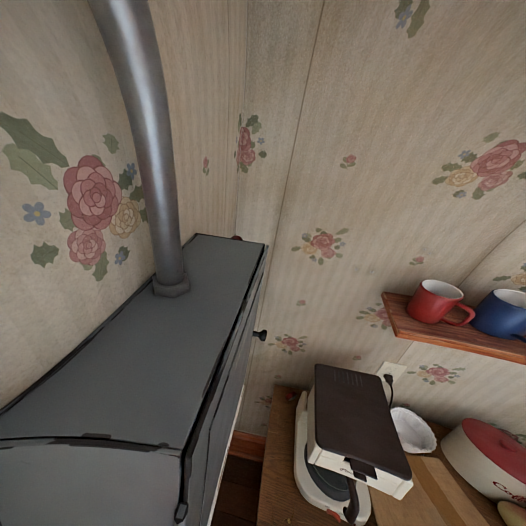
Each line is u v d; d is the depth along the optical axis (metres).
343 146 0.549
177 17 0.281
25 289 0.167
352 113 0.516
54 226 0.174
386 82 0.489
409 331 0.606
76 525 0.228
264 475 0.852
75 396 0.186
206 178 0.414
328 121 0.528
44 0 0.172
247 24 0.481
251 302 0.328
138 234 0.264
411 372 0.937
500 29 0.464
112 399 0.185
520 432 0.998
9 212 0.151
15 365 0.179
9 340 0.170
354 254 0.693
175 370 0.206
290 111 0.528
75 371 0.200
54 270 0.181
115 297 0.252
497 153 0.530
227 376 0.248
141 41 0.165
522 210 0.582
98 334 0.229
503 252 0.636
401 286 0.731
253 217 0.673
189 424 0.175
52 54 0.170
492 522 0.901
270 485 0.839
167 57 0.266
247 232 0.702
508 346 0.618
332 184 0.595
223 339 0.236
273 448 0.906
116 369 0.203
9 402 0.185
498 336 0.629
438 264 0.675
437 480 0.922
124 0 0.159
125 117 0.218
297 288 0.792
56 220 0.175
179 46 0.285
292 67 0.494
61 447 0.169
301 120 0.534
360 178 0.580
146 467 0.176
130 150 0.228
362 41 0.471
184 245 0.375
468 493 0.926
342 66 0.485
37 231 0.165
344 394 0.761
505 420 0.982
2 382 0.177
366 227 0.644
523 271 0.658
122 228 0.238
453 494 0.911
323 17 0.466
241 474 1.465
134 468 0.178
